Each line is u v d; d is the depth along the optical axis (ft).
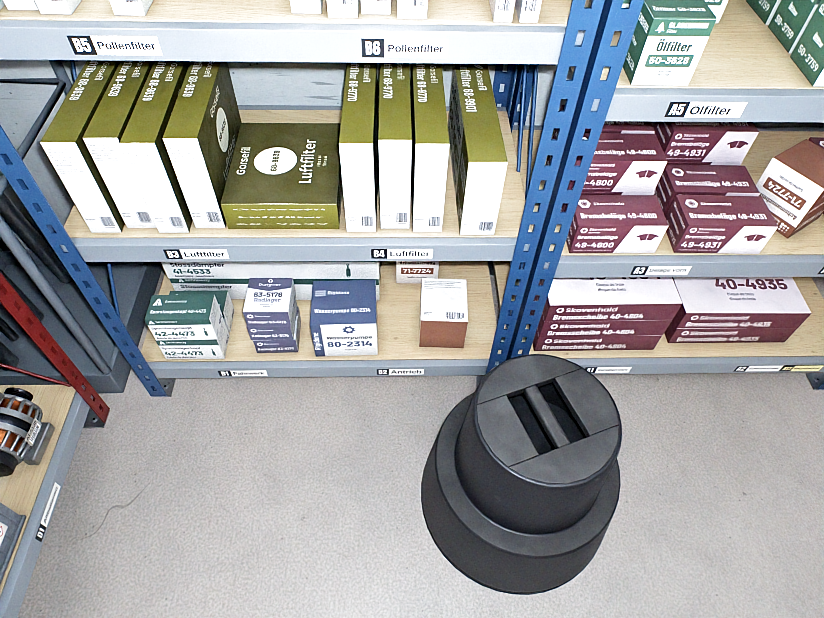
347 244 3.548
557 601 4.019
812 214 3.832
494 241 3.593
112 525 4.257
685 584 4.106
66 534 4.211
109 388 4.844
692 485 4.546
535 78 3.790
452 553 4.017
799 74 2.932
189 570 4.084
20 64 4.164
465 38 2.550
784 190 3.769
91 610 3.917
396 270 5.031
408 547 4.213
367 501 4.409
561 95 2.767
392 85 3.430
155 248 3.525
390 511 4.367
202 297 4.351
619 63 2.647
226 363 4.624
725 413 4.936
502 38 2.555
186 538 4.214
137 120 3.165
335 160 3.695
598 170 3.626
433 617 3.941
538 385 3.578
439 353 4.726
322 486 4.471
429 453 4.486
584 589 4.070
